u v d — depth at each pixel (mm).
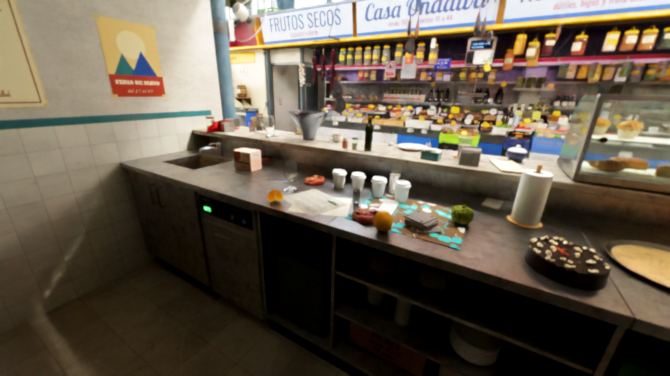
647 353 849
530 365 1068
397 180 1362
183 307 1826
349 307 1336
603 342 785
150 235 2101
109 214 1965
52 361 1449
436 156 1434
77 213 1804
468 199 1410
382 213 1029
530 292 781
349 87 7080
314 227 1147
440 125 4844
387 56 5050
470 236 1041
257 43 6355
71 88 1670
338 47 6076
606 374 891
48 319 1709
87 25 1681
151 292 1953
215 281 1783
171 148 2266
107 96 1832
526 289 784
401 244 975
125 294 1929
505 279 807
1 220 1517
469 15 4123
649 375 799
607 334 774
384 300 1369
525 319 986
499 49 4618
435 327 1233
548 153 3853
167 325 1685
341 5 5009
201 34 2314
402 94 6174
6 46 1419
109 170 1916
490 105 5336
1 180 1490
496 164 1367
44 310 1749
